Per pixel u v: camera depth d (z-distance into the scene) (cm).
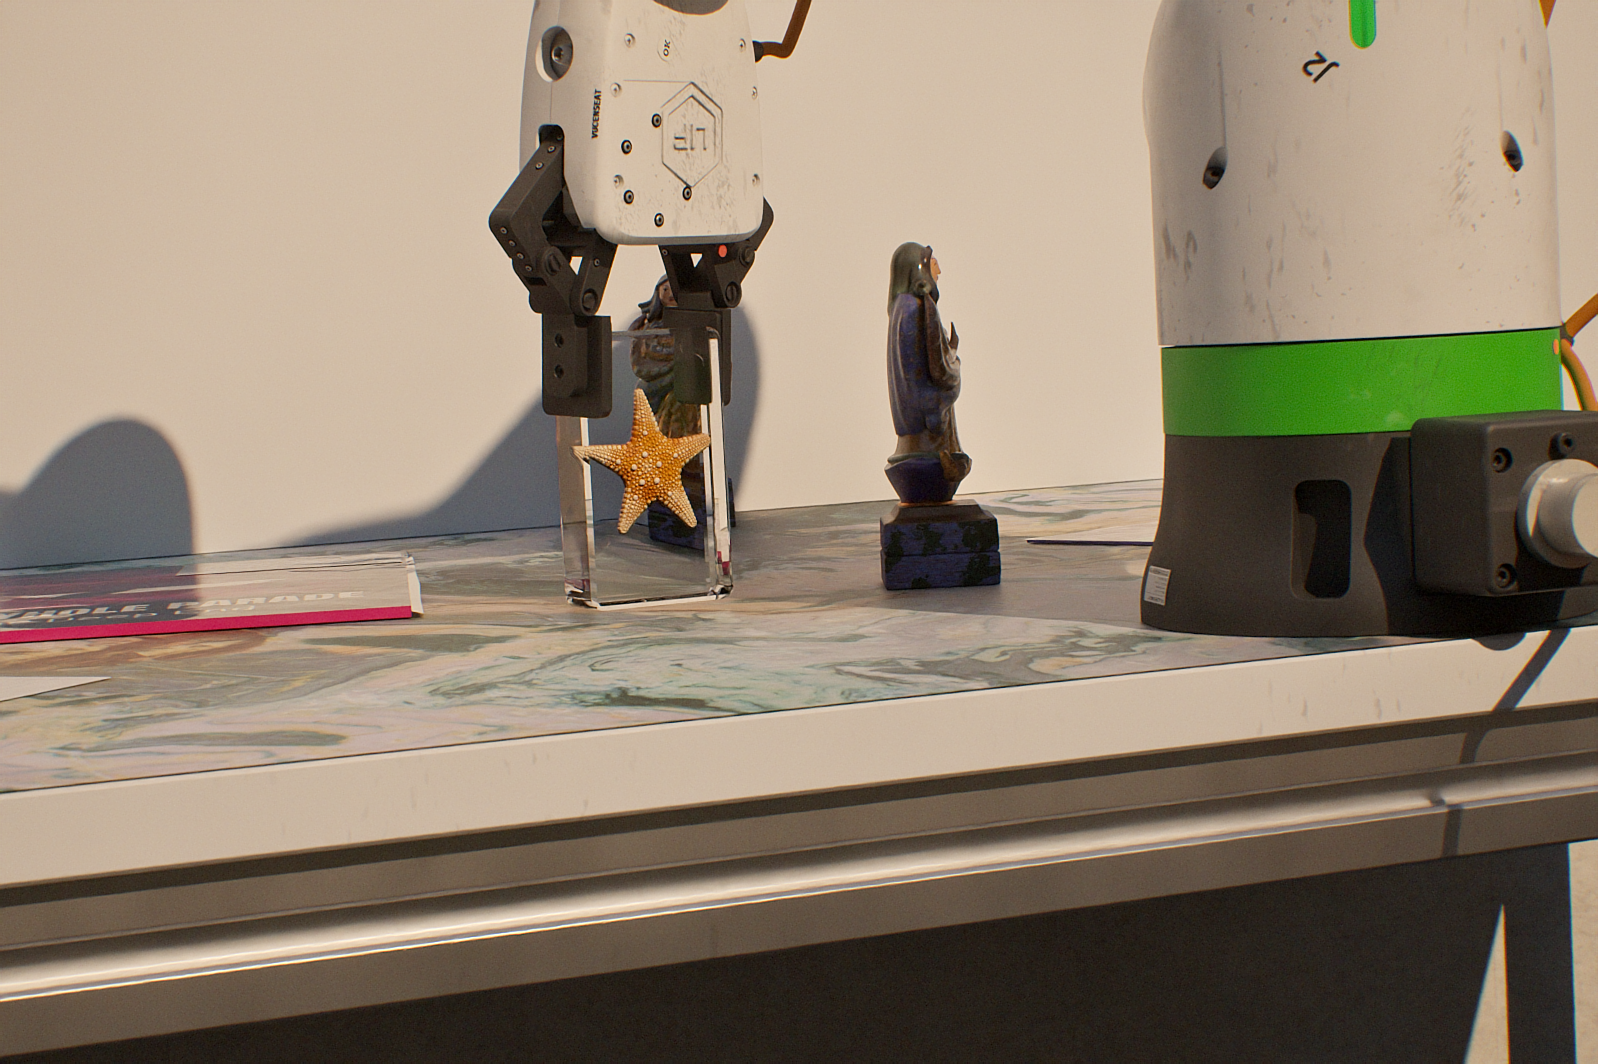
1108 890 93.9
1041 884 93.0
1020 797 92.6
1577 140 202.0
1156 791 94.4
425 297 172.0
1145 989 201.7
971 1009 196.4
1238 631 100.9
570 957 87.2
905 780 90.0
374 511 171.4
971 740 90.7
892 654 101.0
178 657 112.2
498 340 173.8
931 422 123.6
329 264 169.8
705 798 87.5
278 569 145.1
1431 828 98.4
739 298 125.7
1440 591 98.0
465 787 84.7
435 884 85.5
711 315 124.7
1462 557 96.4
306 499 169.9
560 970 87.1
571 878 87.2
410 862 85.2
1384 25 98.4
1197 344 102.6
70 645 119.0
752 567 139.5
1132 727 92.8
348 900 84.6
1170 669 93.4
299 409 169.5
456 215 172.5
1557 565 95.7
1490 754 99.2
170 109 166.0
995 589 122.4
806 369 181.2
